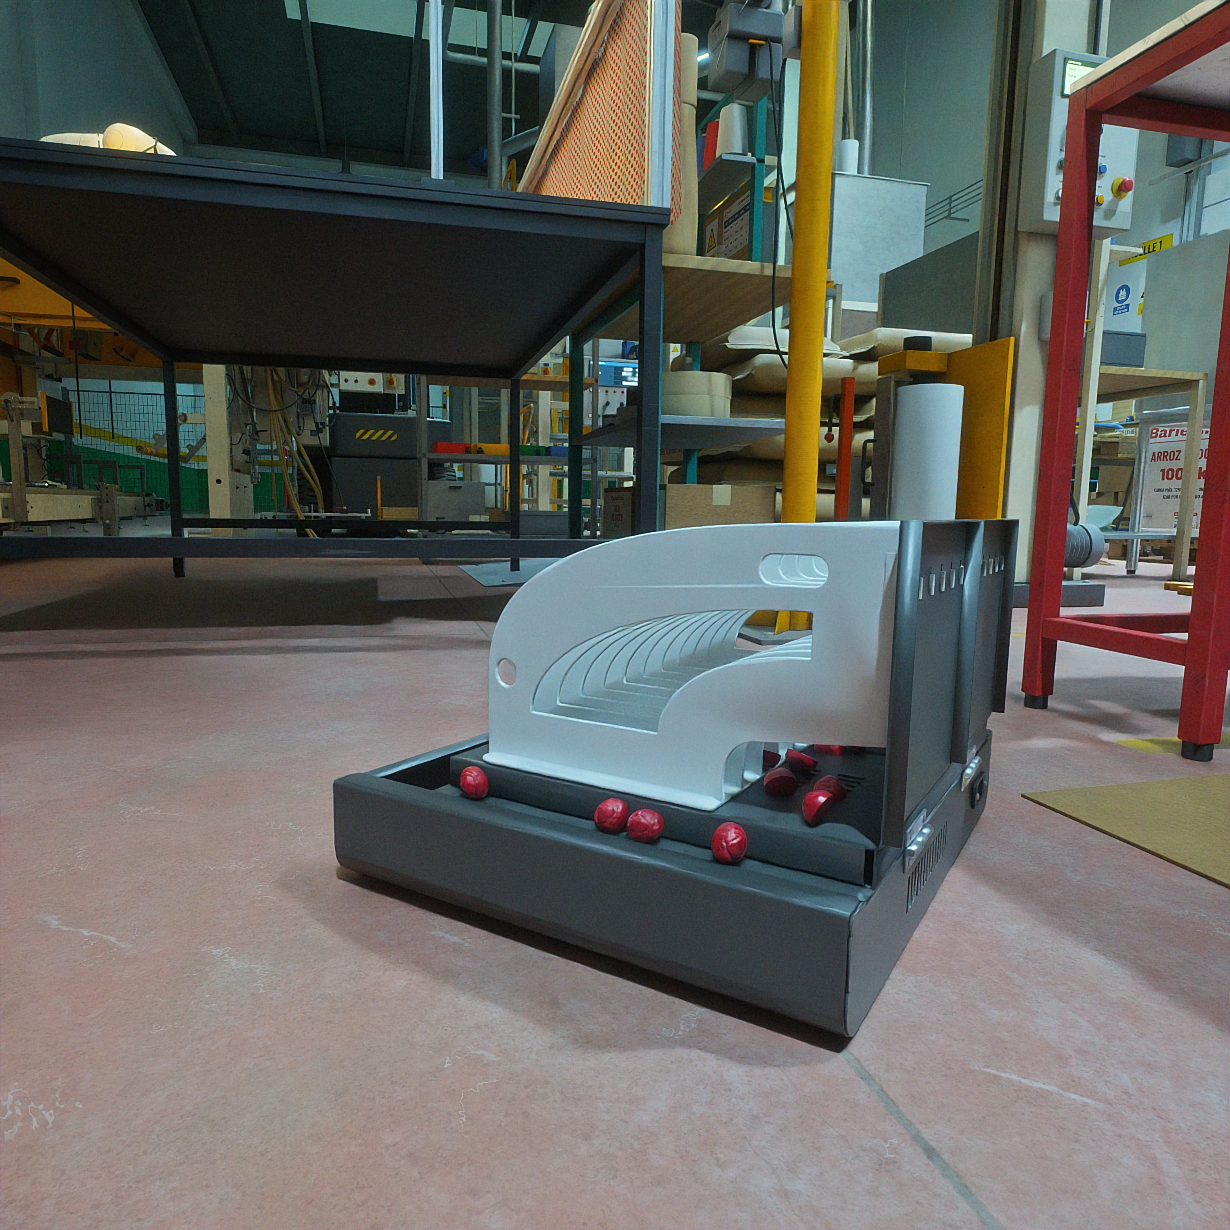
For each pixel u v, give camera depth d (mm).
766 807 522
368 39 15016
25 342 5395
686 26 14457
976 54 10472
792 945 450
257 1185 356
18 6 9852
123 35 14192
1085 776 931
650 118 1591
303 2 13554
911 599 437
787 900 449
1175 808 822
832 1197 355
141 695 1247
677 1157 375
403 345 2892
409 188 1497
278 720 1116
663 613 530
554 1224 339
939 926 588
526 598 585
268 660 1538
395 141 19222
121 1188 354
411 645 1726
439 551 1602
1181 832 759
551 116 2508
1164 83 1122
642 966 507
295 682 1354
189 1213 342
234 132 18366
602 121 2202
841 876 473
